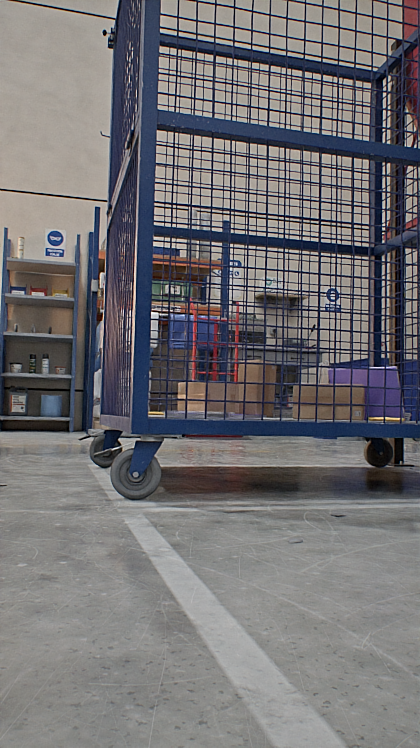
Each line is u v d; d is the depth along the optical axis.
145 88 1.499
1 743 0.393
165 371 6.485
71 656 0.534
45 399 5.857
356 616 0.659
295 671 0.514
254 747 0.395
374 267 2.680
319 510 1.388
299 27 7.121
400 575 0.834
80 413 6.236
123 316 1.739
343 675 0.508
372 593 0.746
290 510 1.378
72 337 5.820
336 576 0.821
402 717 0.439
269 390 2.295
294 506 1.439
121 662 0.523
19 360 6.114
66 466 2.310
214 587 0.755
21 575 0.788
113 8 6.566
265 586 0.765
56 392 6.187
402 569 0.867
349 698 0.467
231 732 0.413
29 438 4.402
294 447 4.050
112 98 2.396
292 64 2.637
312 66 2.660
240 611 0.666
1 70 6.230
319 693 0.474
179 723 0.423
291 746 0.397
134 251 1.605
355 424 1.593
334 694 0.473
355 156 1.665
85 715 0.431
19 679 0.486
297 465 2.611
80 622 0.619
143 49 1.506
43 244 6.238
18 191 6.215
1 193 6.161
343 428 1.584
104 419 2.170
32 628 0.599
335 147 1.624
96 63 6.485
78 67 6.433
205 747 0.394
